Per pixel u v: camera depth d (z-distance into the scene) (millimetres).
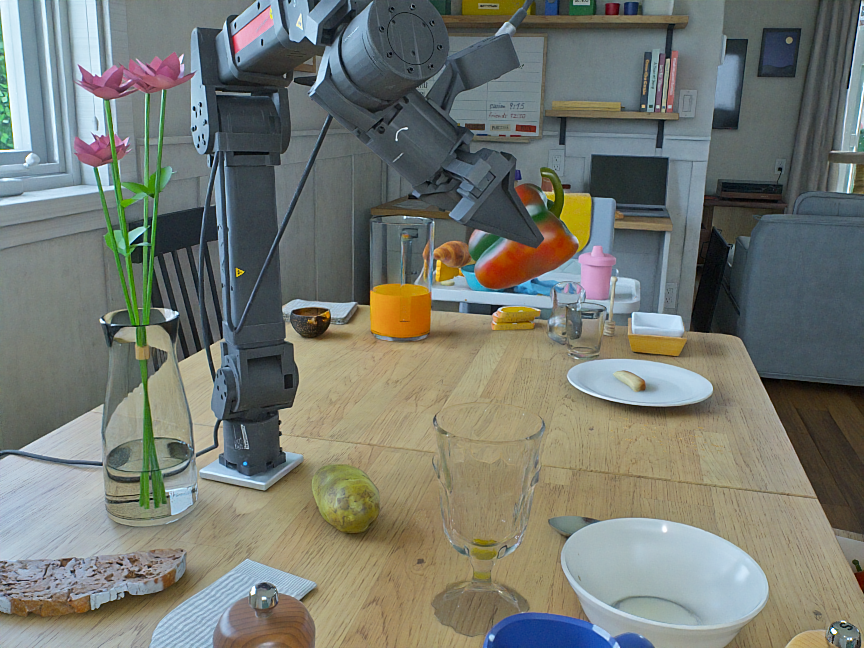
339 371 1278
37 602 651
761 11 5989
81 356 1779
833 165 5981
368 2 568
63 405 1734
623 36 3508
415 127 609
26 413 1625
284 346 858
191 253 2079
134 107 1894
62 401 1729
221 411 869
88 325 1794
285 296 2843
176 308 1982
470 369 1305
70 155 1800
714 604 656
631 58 3522
